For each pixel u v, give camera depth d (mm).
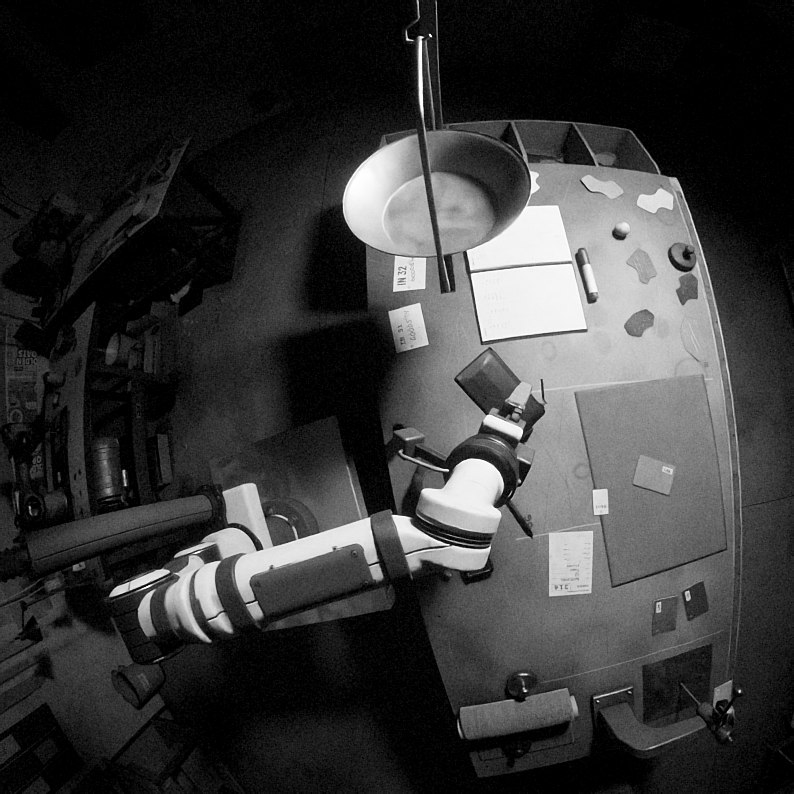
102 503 640
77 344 421
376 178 329
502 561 724
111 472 691
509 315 641
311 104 899
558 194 613
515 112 1209
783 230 1566
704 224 1492
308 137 1016
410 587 1561
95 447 606
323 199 1165
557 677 790
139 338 1046
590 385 696
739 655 1957
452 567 216
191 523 389
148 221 415
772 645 2004
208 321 1167
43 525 410
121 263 525
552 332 664
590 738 841
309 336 1305
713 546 801
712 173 1436
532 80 1147
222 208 883
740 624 1912
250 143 899
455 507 210
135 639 129
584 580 758
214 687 1450
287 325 1273
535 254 620
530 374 674
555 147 828
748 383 1674
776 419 1737
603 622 784
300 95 775
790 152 1459
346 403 1389
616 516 747
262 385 1299
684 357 718
